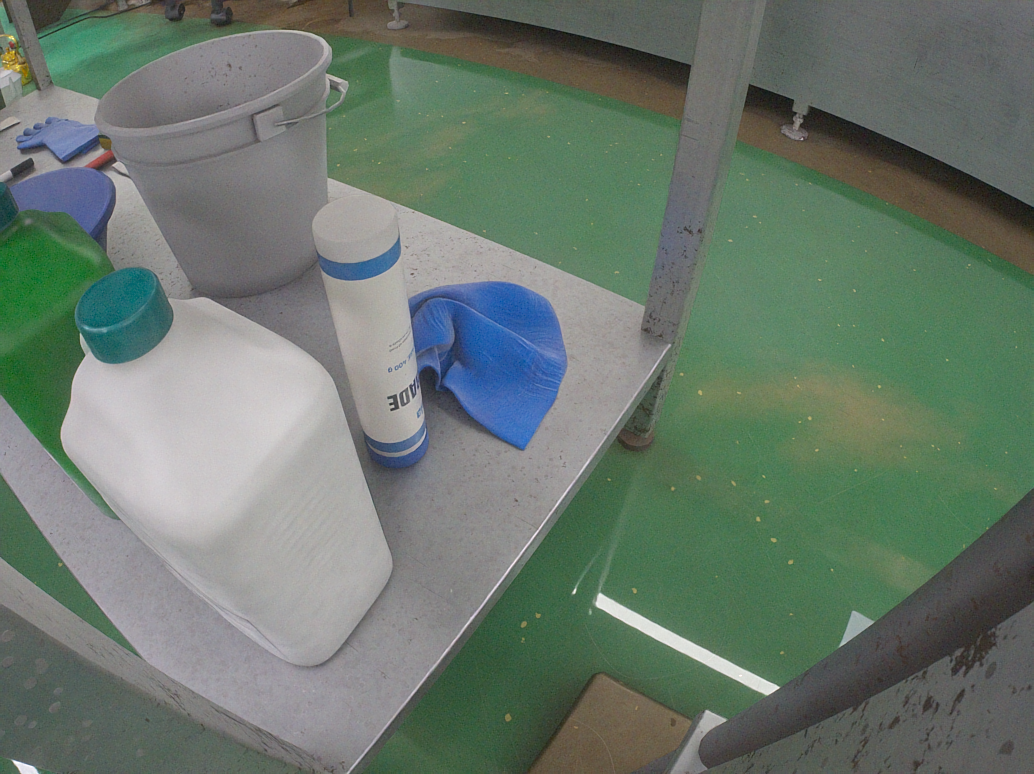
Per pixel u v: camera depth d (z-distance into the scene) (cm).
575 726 53.0
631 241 108.4
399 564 48.2
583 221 111.9
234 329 31.4
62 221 39.7
